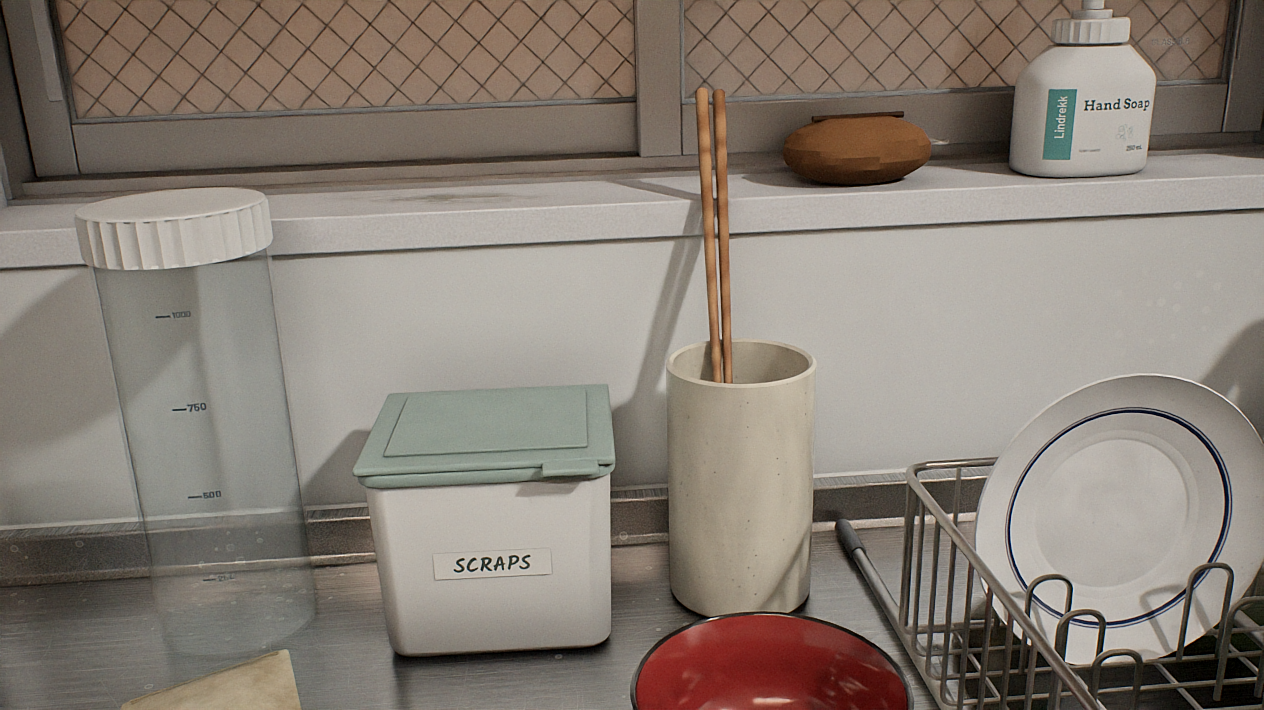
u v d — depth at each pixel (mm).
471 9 715
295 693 526
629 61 734
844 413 692
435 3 712
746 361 625
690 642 472
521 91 734
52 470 659
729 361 613
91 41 701
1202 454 519
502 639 568
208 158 724
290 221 619
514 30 721
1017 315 680
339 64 719
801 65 717
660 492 687
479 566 551
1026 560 525
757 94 721
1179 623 532
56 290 624
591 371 668
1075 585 534
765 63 715
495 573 553
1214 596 530
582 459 532
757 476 564
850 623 592
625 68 735
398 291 642
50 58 683
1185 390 503
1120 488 525
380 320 646
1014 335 684
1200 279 683
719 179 627
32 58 694
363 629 601
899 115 670
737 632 480
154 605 632
